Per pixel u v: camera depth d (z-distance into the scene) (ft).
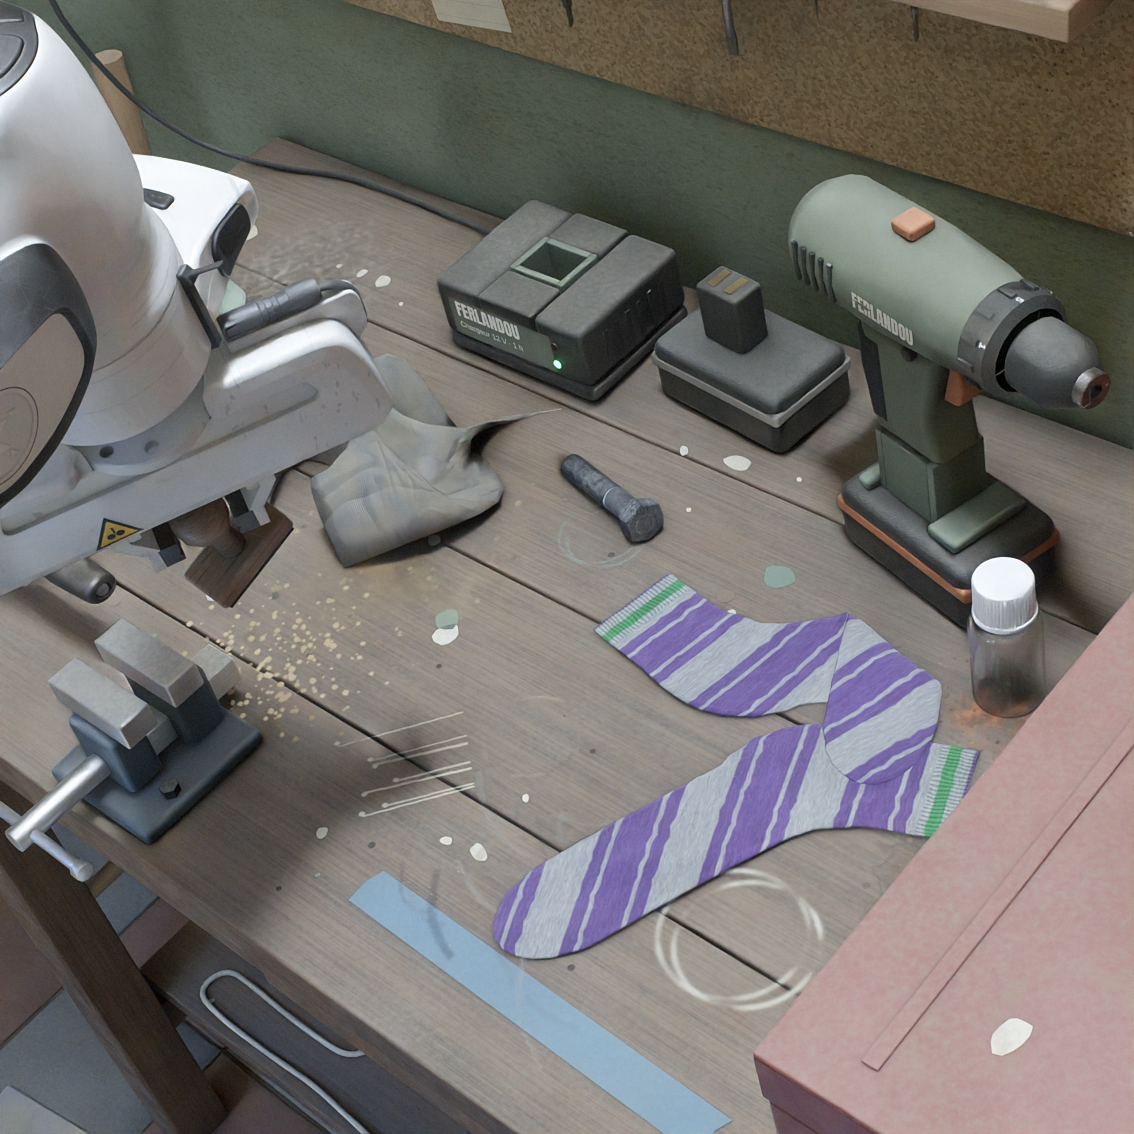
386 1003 3.246
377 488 3.896
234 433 2.765
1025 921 2.513
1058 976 2.450
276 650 3.869
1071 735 2.701
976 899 2.550
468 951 3.283
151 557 2.957
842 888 3.227
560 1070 3.095
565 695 3.638
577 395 4.226
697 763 3.466
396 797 3.547
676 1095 3.022
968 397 3.304
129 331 2.395
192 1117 6.087
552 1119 3.038
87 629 4.018
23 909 5.262
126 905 6.899
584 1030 3.134
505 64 4.368
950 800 3.291
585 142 4.356
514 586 3.862
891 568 3.655
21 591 4.140
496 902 3.343
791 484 3.907
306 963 3.333
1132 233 3.395
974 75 3.404
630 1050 3.092
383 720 3.685
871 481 3.615
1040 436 3.862
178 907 4.049
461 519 3.936
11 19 2.134
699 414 4.106
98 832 3.648
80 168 2.188
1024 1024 2.412
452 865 3.416
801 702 3.508
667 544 3.857
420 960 3.292
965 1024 2.429
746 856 3.295
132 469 2.662
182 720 3.626
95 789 3.657
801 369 3.908
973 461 3.487
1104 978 2.435
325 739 3.679
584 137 4.346
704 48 3.821
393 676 3.758
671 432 4.084
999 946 2.496
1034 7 2.959
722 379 3.948
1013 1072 2.372
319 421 2.812
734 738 3.489
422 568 3.949
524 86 4.373
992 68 3.367
